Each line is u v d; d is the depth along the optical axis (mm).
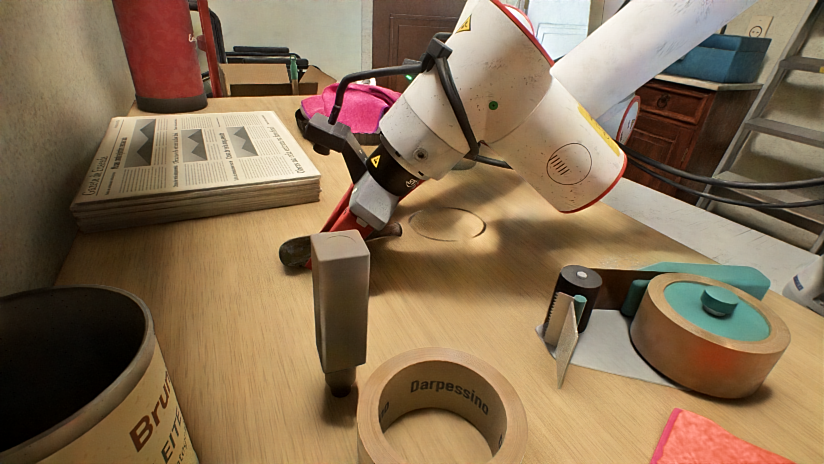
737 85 1569
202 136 674
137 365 168
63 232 532
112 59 1033
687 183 1755
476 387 272
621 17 404
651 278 382
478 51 311
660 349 330
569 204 373
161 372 193
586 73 412
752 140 1729
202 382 303
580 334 373
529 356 348
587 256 498
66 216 551
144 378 175
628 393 320
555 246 514
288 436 271
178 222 505
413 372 274
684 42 392
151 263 428
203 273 418
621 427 293
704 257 514
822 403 324
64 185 564
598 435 286
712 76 1602
